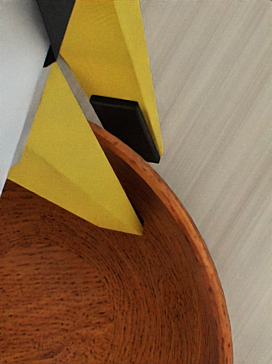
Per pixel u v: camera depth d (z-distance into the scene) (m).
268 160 0.186
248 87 0.187
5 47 0.052
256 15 0.187
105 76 0.133
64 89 0.092
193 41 0.191
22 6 0.053
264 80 0.186
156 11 0.194
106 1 0.107
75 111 0.098
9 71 0.053
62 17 0.059
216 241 0.189
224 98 0.189
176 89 0.192
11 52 0.053
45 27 0.055
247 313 0.187
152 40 0.194
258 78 0.186
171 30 0.192
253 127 0.187
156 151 0.164
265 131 0.186
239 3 0.188
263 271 0.186
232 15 0.188
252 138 0.187
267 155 0.186
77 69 0.133
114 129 0.154
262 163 0.186
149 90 0.142
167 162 0.192
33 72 0.057
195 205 0.190
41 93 0.078
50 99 0.088
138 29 0.124
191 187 0.191
